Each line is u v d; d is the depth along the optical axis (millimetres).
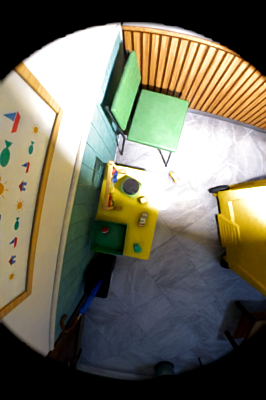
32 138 409
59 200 661
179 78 1171
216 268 1646
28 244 486
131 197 1146
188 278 1657
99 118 899
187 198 1652
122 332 1685
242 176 1631
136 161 1667
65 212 735
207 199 1646
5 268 391
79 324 1466
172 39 820
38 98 387
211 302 1650
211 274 1648
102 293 1252
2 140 313
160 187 1163
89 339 1699
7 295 403
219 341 1648
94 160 979
